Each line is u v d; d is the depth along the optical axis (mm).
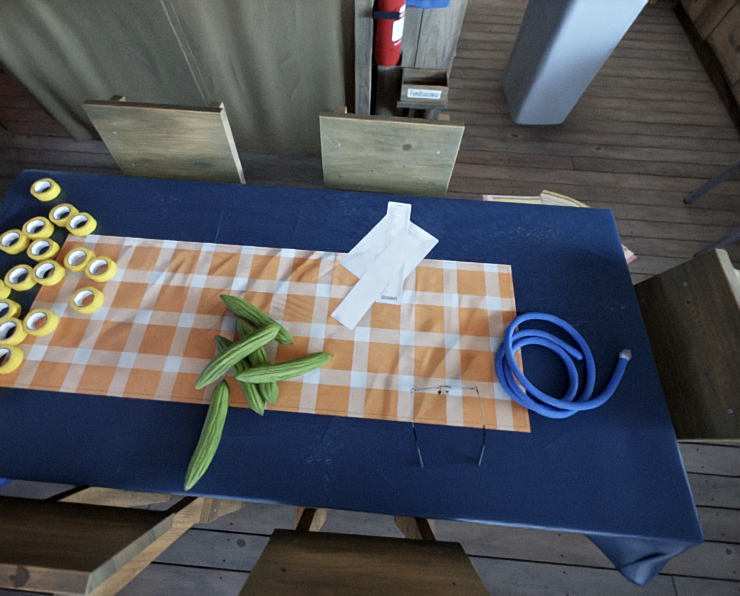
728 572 1197
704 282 735
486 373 712
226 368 660
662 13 2647
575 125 2126
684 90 2270
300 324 755
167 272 807
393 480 629
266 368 647
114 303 774
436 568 588
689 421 722
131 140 977
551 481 630
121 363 717
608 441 660
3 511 650
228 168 1028
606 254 833
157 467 635
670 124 2134
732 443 1371
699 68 2368
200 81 1613
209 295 783
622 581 1185
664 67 2370
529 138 2077
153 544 692
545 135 2088
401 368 716
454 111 2173
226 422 670
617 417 678
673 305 790
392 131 902
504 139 2071
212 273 807
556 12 1639
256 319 723
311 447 653
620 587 1178
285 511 1266
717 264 717
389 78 1639
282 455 646
